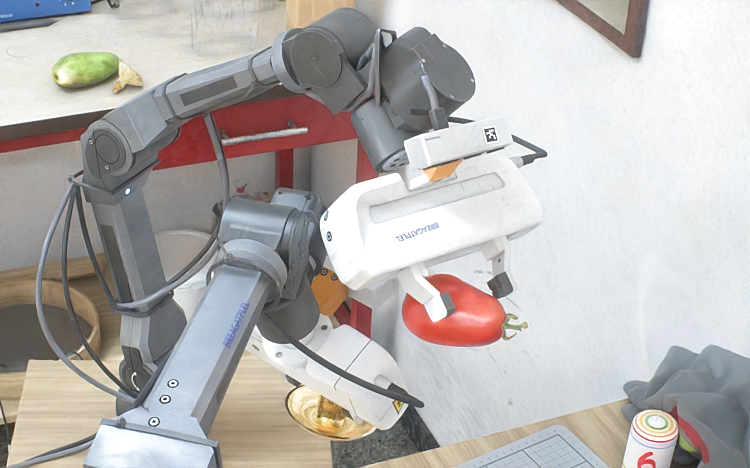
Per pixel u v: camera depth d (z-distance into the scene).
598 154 1.762
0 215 2.771
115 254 1.279
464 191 1.036
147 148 1.197
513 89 1.973
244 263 0.910
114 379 1.313
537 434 1.345
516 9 1.915
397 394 0.993
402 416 2.689
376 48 0.985
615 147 1.715
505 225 1.038
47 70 2.203
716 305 1.548
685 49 1.516
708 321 1.570
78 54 2.123
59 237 2.862
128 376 1.338
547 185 1.922
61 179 2.786
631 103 1.657
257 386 1.527
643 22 1.584
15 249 2.832
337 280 1.084
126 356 1.322
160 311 1.320
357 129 1.041
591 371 1.888
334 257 0.981
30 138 2.074
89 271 2.766
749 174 1.439
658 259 1.660
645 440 1.244
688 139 1.546
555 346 1.987
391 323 2.689
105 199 1.243
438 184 1.023
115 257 1.281
